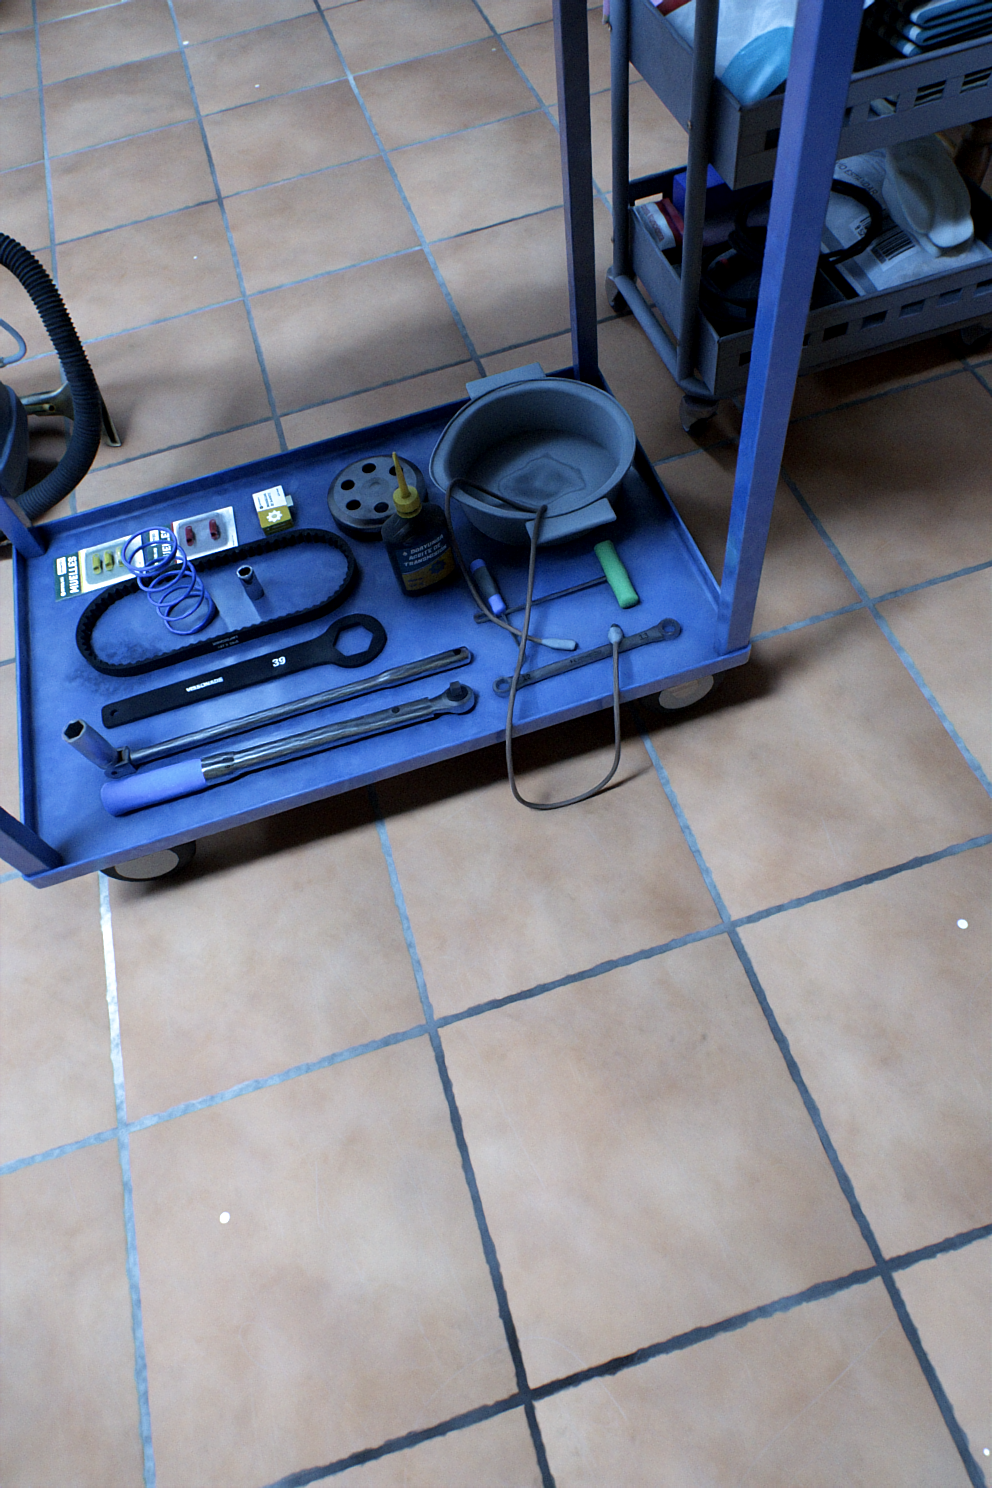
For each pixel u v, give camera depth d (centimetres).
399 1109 88.1
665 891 95.9
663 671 94.3
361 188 167.3
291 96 186.6
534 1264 80.5
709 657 94.6
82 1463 77.0
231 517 111.6
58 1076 93.2
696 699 103.8
